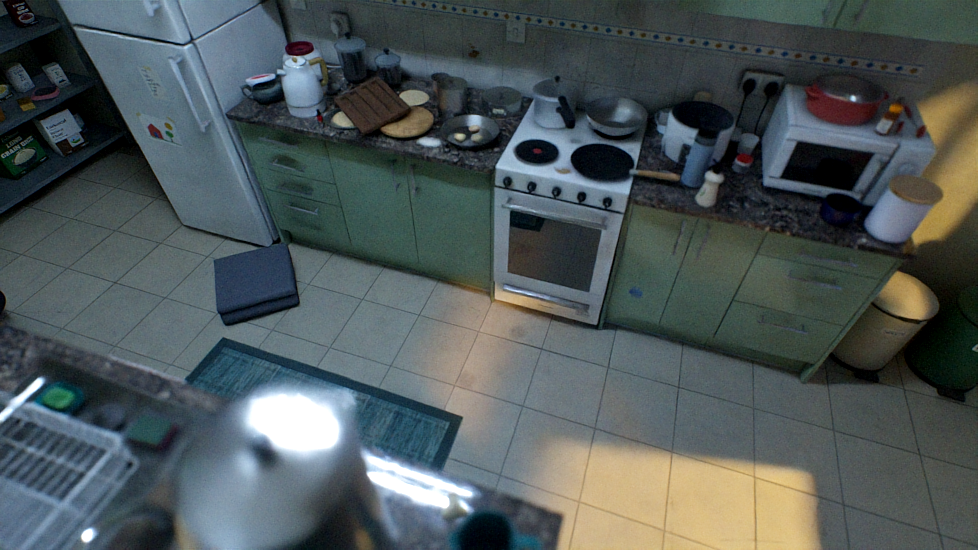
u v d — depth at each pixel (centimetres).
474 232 248.2
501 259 250.5
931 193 173.6
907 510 207.3
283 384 77.3
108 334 262.6
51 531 115.0
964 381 237.4
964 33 160.2
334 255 303.2
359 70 258.6
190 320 269.2
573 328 268.0
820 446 225.2
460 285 287.9
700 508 206.7
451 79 230.3
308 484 66.0
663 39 218.5
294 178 263.3
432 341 261.4
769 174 200.9
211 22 228.9
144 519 123.1
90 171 356.7
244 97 256.9
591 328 268.1
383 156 234.0
